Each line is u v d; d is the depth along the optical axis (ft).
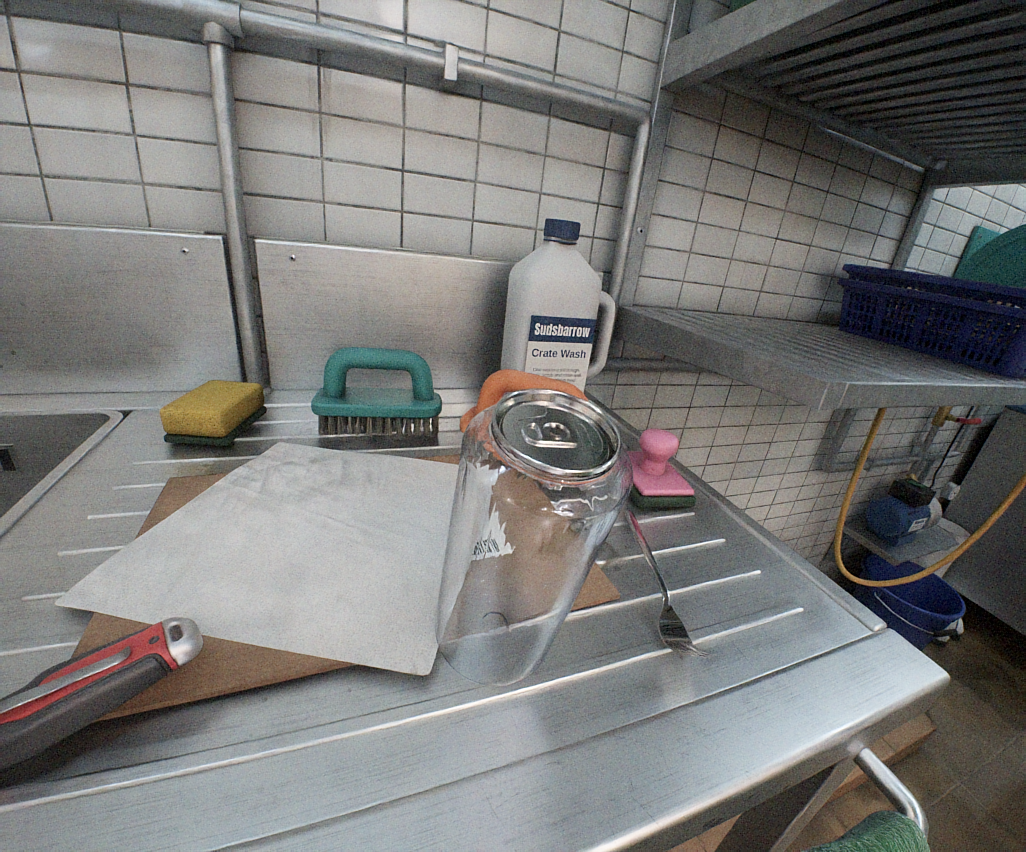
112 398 1.703
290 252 1.773
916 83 1.793
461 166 1.919
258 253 1.734
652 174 2.180
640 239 2.313
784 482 3.856
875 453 4.220
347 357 1.589
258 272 1.763
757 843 1.299
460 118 1.836
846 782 3.019
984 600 4.752
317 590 0.946
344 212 1.839
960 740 3.693
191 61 1.457
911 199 2.948
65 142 1.424
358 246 1.896
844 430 3.632
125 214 1.576
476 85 1.802
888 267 3.157
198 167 1.597
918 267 3.279
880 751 3.242
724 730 0.784
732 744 0.762
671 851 2.547
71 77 1.357
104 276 1.579
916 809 0.795
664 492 1.459
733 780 0.705
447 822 0.609
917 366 1.919
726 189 2.420
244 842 0.557
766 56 1.796
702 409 3.098
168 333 1.737
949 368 2.019
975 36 1.392
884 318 2.585
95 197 1.521
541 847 0.595
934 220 3.122
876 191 2.805
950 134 2.244
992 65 1.543
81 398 1.668
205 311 1.753
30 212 1.467
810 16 1.307
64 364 1.647
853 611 1.116
